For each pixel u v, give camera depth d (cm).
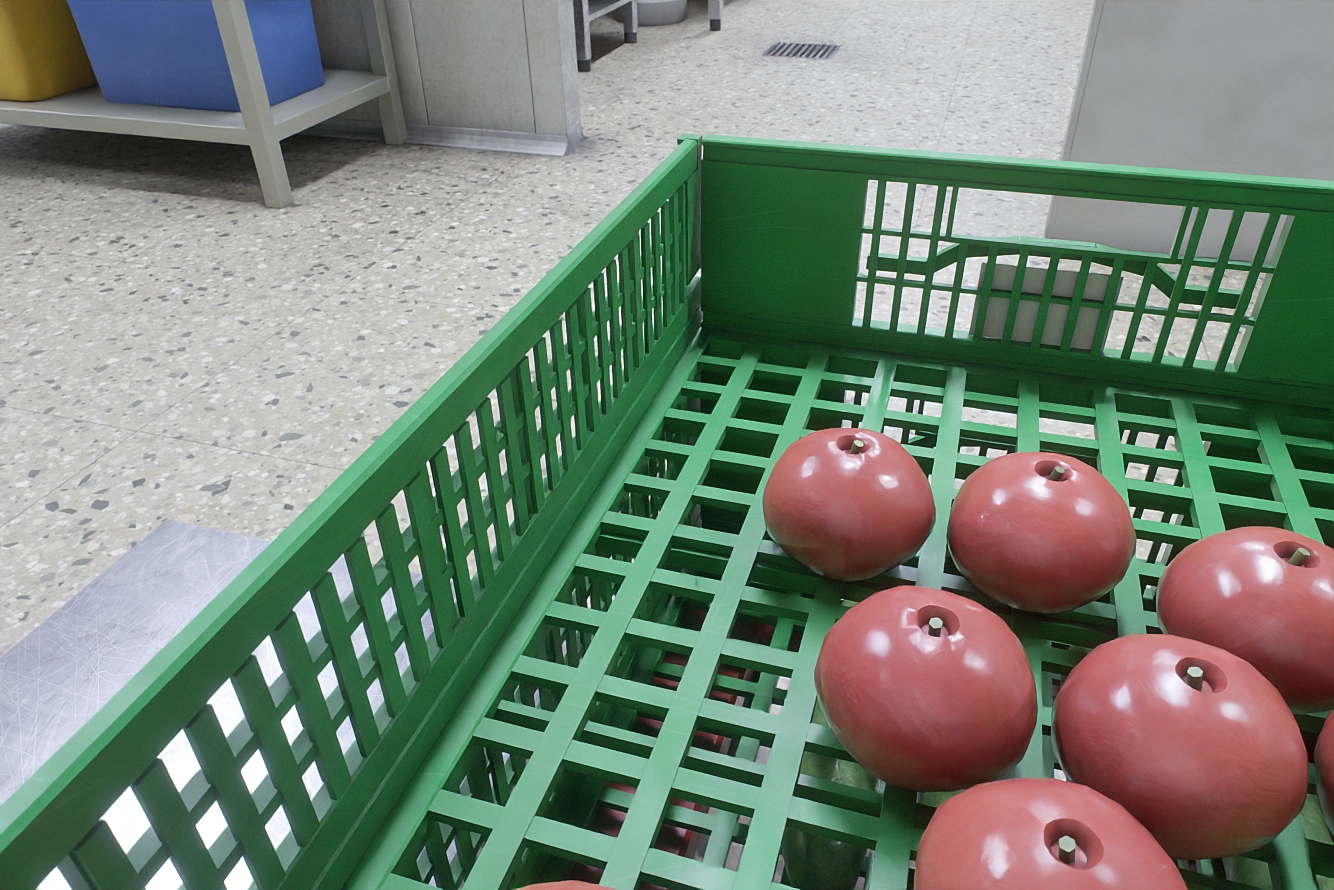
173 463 103.5
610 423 43.5
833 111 218.2
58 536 93.3
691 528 40.7
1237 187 43.4
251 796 22.5
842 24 304.1
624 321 43.3
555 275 35.5
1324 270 44.1
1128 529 33.8
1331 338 45.7
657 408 48.8
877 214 49.1
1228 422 48.7
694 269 53.2
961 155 46.8
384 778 28.7
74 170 190.0
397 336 127.8
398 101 198.1
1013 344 50.8
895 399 112.4
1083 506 33.1
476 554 32.5
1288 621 29.0
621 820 48.4
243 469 102.4
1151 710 25.7
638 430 47.1
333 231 160.2
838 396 55.7
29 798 16.9
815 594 37.1
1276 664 29.1
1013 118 211.2
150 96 175.0
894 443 36.6
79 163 193.8
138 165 192.1
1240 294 46.0
